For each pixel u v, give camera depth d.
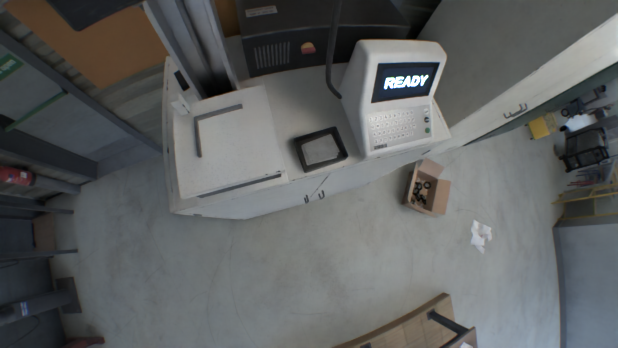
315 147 0.591
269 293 1.416
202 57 0.375
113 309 1.147
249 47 0.494
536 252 1.801
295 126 0.612
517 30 0.395
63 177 1.095
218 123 0.459
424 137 0.608
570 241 1.623
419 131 0.596
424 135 0.606
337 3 0.300
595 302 1.147
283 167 0.455
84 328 1.012
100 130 1.089
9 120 0.493
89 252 1.224
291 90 0.640
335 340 1.376
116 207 1.375
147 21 0.514
